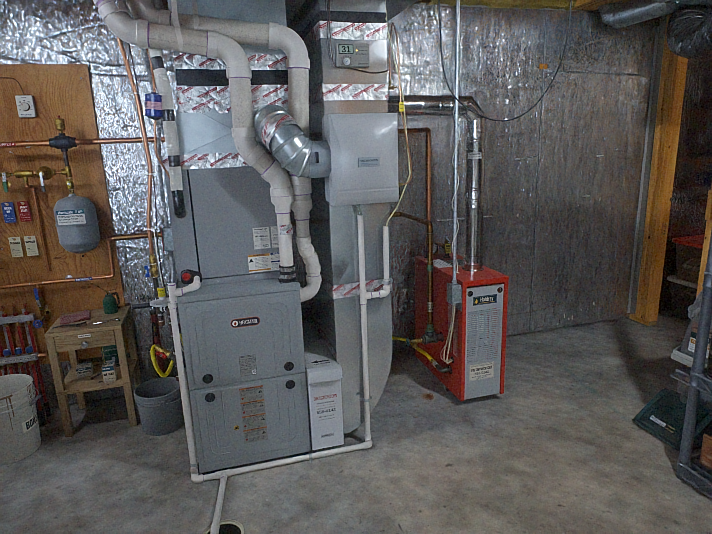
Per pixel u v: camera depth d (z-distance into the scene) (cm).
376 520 205.3
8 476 241.7
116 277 295.0
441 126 331.7
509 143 348.2
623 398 291.5
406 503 214.3
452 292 268.9
